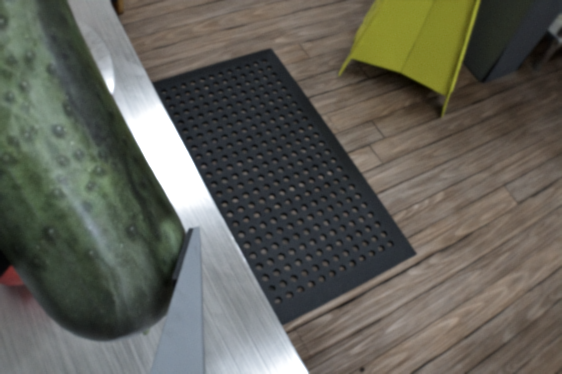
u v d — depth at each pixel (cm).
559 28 174.7
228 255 34.5
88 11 45.5
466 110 174.1
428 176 155.6
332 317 127.1
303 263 132.7
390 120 165.7
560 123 179.5
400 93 173.2
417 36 151.1
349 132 160.2
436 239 143.8
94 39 42.3
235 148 149.1
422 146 161.8
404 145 160.8
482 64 178.3
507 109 178.1
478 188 156.1
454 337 128.4
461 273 139.0
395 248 139.0
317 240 136.9
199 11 181.3
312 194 144.5
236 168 145.4
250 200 140.5
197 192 36.8
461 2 134.3
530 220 152.6
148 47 168.0
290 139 153.8
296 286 129.0
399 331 127.4
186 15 179.2
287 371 30.9
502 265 142.3
